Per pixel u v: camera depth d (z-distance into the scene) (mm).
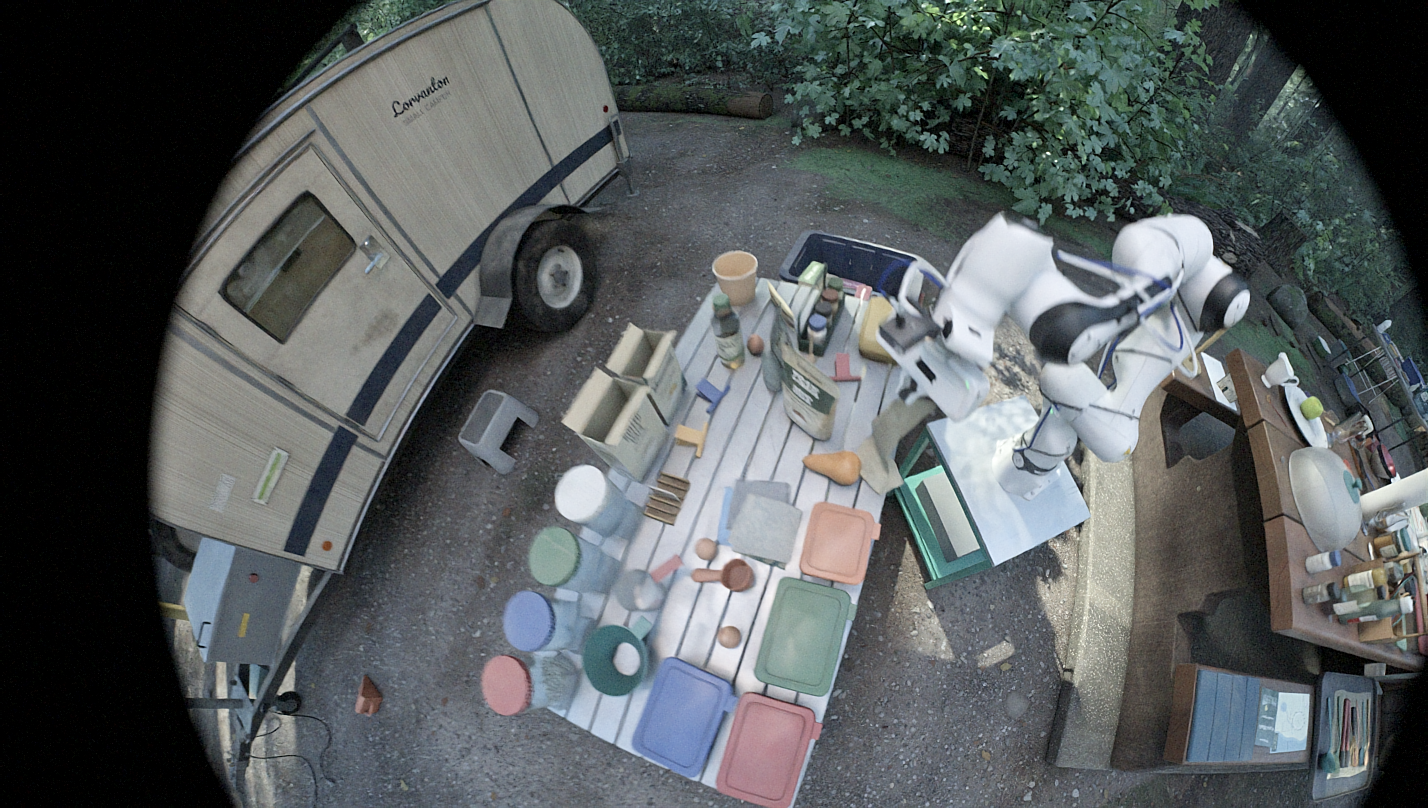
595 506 607
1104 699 1155
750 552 745
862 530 687
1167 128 1758
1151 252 371
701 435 825
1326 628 468
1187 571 1040
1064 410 679
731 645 646
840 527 688
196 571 614
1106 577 1334
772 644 620
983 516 936
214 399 438
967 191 2490
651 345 773
